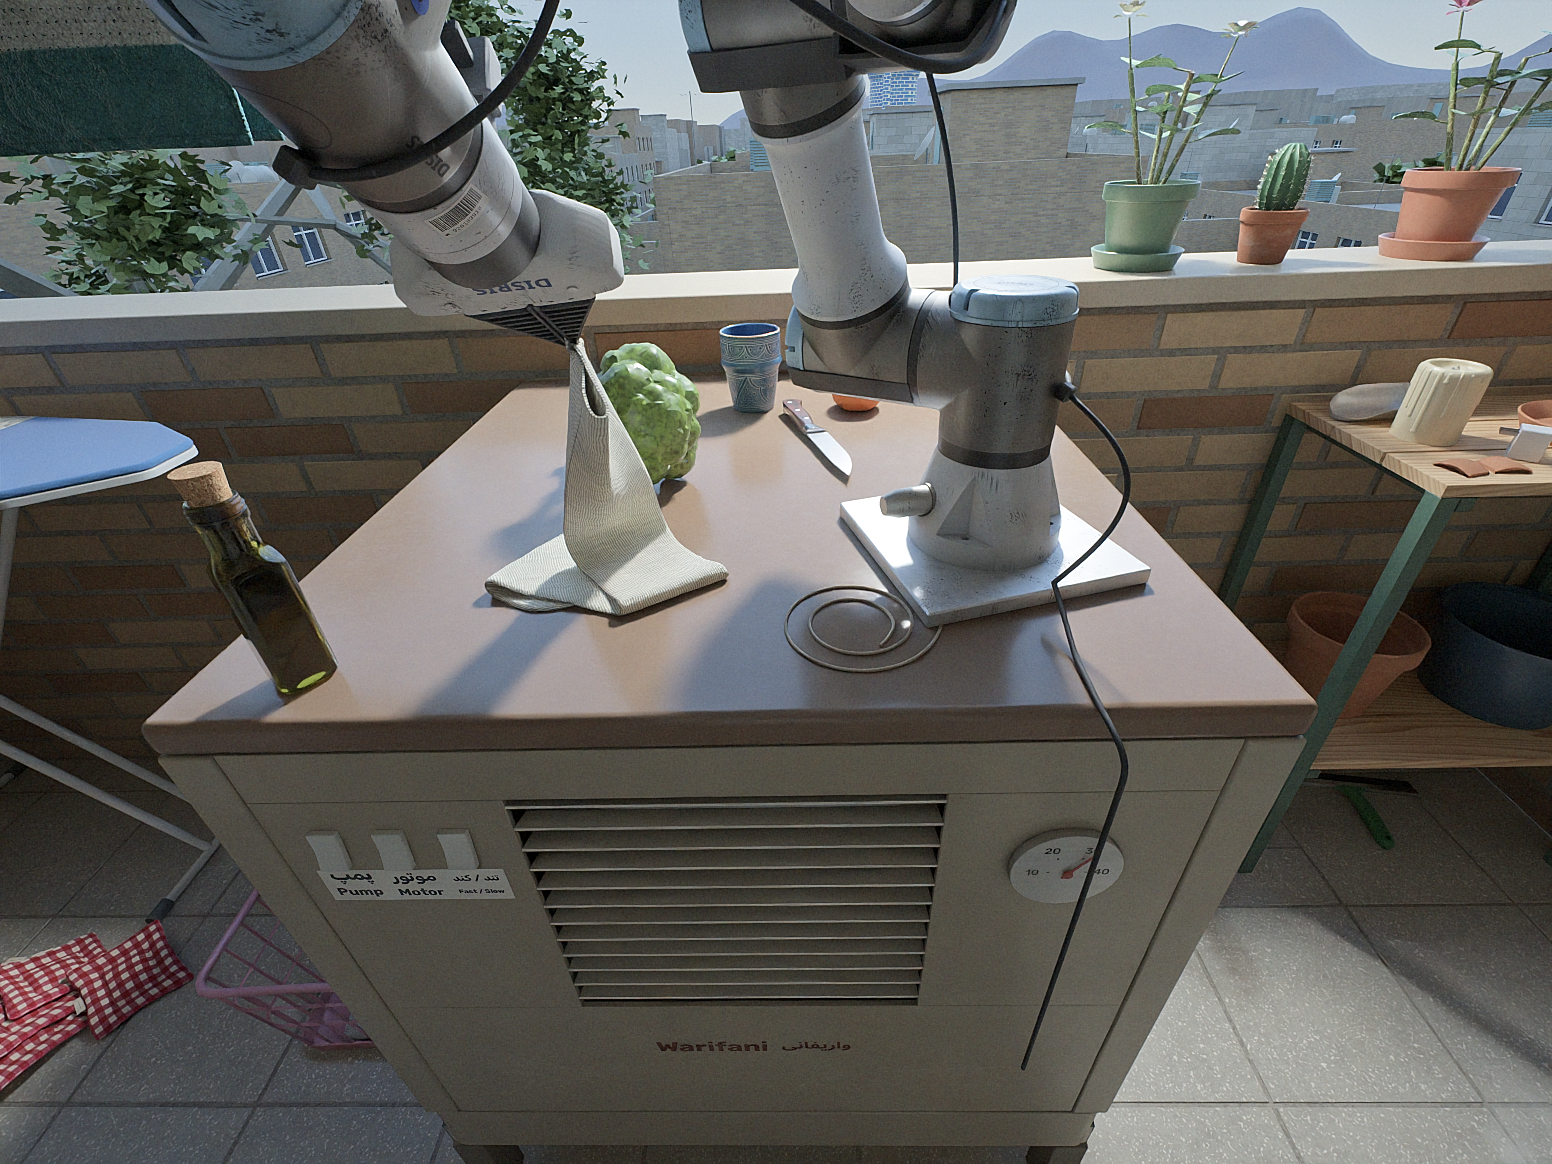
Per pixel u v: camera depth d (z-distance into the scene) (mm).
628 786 480
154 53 535
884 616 526
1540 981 1101
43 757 1634
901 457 784
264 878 542
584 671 484
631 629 524
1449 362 946
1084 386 1118
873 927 591
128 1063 1077
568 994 639
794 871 559
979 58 261
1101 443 1171
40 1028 1084
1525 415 959
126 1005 1133
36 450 976
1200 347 1085
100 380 1135
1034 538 539
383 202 258
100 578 1351
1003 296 461
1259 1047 1038
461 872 537
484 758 466
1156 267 1045
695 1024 667
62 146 564
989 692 450
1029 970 605
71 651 1459
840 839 522
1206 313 1054
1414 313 1050
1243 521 1249
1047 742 451
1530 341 1073
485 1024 673
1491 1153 922
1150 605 525
